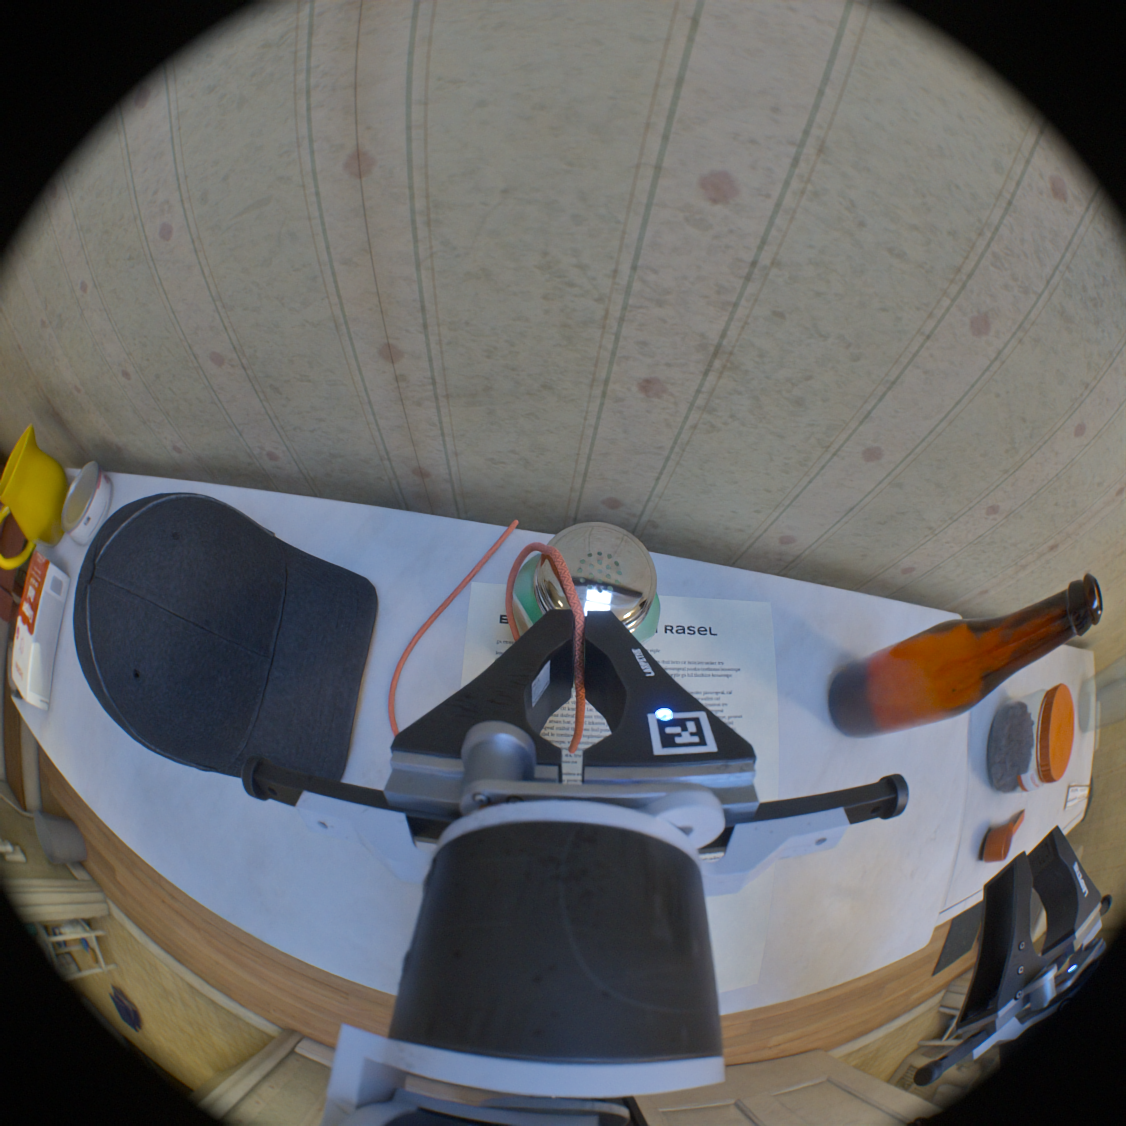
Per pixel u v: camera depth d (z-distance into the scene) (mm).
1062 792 285
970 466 197
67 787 618
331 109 74
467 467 294
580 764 269
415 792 94
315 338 193
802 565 349
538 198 126
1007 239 67
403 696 273
